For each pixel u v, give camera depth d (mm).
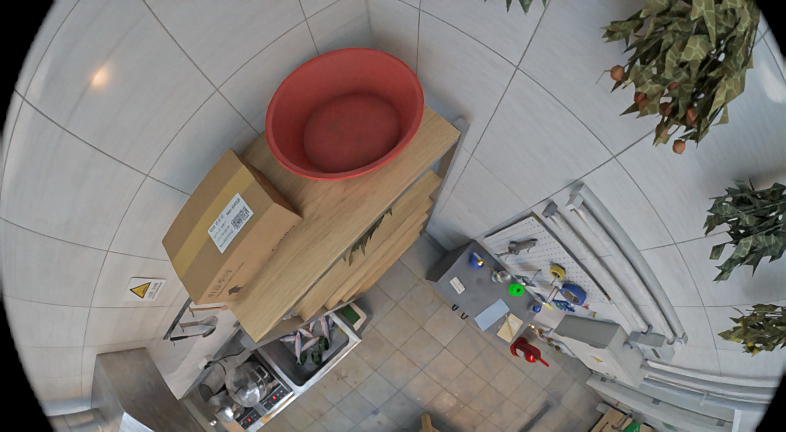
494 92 508
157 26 192
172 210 493
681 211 283
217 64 361
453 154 723
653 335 545
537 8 272
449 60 526
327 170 576
